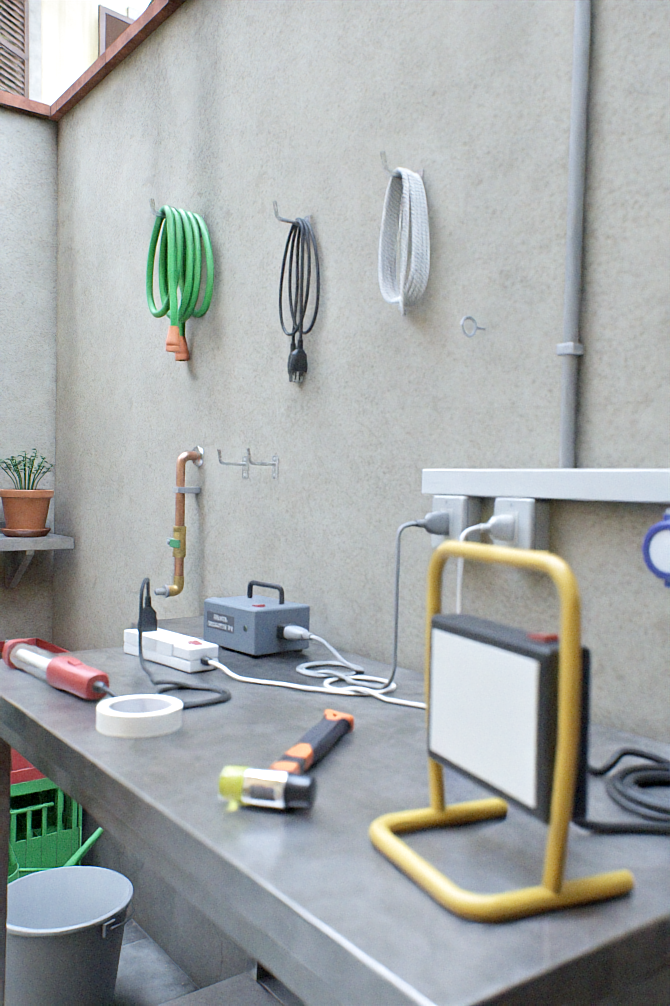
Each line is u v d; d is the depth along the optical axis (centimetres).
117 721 103.9
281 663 147.1
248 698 123.2
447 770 94.3
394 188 142.8
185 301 197.6
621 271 112.4
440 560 78.6
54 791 266.7
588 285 116.5
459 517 130.0
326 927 61.0
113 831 100.5
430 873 66.1
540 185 123.2
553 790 63.7
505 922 62.3
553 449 121.0
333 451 162.6
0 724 136.9
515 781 66.5
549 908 63.7
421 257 140.2
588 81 116.9
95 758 96.0
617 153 113.1
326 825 78.6
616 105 113.3
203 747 100.5
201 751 99.0
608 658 113.7
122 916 188.4
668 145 107.3
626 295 111.8
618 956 60.9
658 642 107.9
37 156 281.2
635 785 91.3
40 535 266.4
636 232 110.7
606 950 60.1
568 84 119.5
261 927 67.4
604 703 114.2
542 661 63.8
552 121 121.6
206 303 197.7
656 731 108.1
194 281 197.5
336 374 161.9
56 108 276.8
